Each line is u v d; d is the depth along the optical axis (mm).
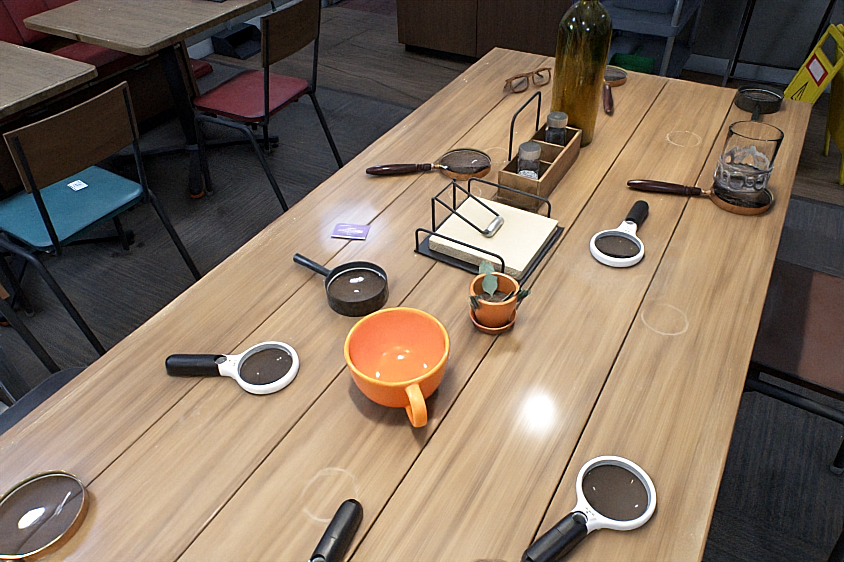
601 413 769
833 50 3338
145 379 835
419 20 3885
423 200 1142
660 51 3518
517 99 1452
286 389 814
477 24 3700
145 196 2053
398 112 3459
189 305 945
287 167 3041
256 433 763
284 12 2217
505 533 656
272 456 737
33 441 765
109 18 2535
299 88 2648
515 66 1600
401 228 1078
